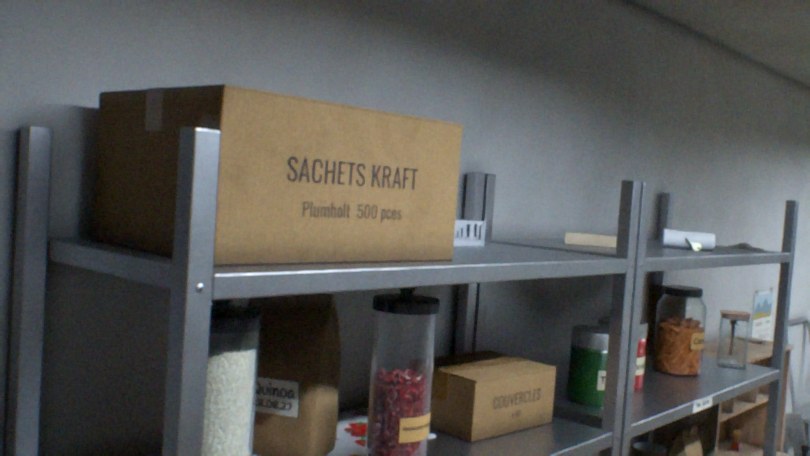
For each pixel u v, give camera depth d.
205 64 1.355
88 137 1.214
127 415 1.300
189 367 0.872
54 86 1.169
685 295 2.235
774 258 2.319
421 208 1.219
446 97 1.833
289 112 1.024
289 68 1.489
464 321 1.894
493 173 1.993
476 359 1.694
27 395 1.136
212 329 1.012
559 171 2.222
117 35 1.235
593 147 2.351
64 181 1.192
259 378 1.327
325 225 1.083
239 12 1.397
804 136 3.844
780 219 3.679
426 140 1.215
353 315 1.667
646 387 2.071
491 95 1.960
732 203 3.215
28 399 1.137
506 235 2.057
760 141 3.397
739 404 3.014
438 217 1.250
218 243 0.965
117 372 1.281
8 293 1.145
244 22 1.406
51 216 1.182
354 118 1.104
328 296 1.342
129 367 1.296
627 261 1.629
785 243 2.439
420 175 1.211
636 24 2.486
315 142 1.059
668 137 2.723
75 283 1.217
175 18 1.306
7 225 1.136
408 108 1.741
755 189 3.400
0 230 1.130
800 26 2.597
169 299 1.340
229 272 0.913
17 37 1.125
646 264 1.696
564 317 2.307
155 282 0.963
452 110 1.853
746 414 3.305
